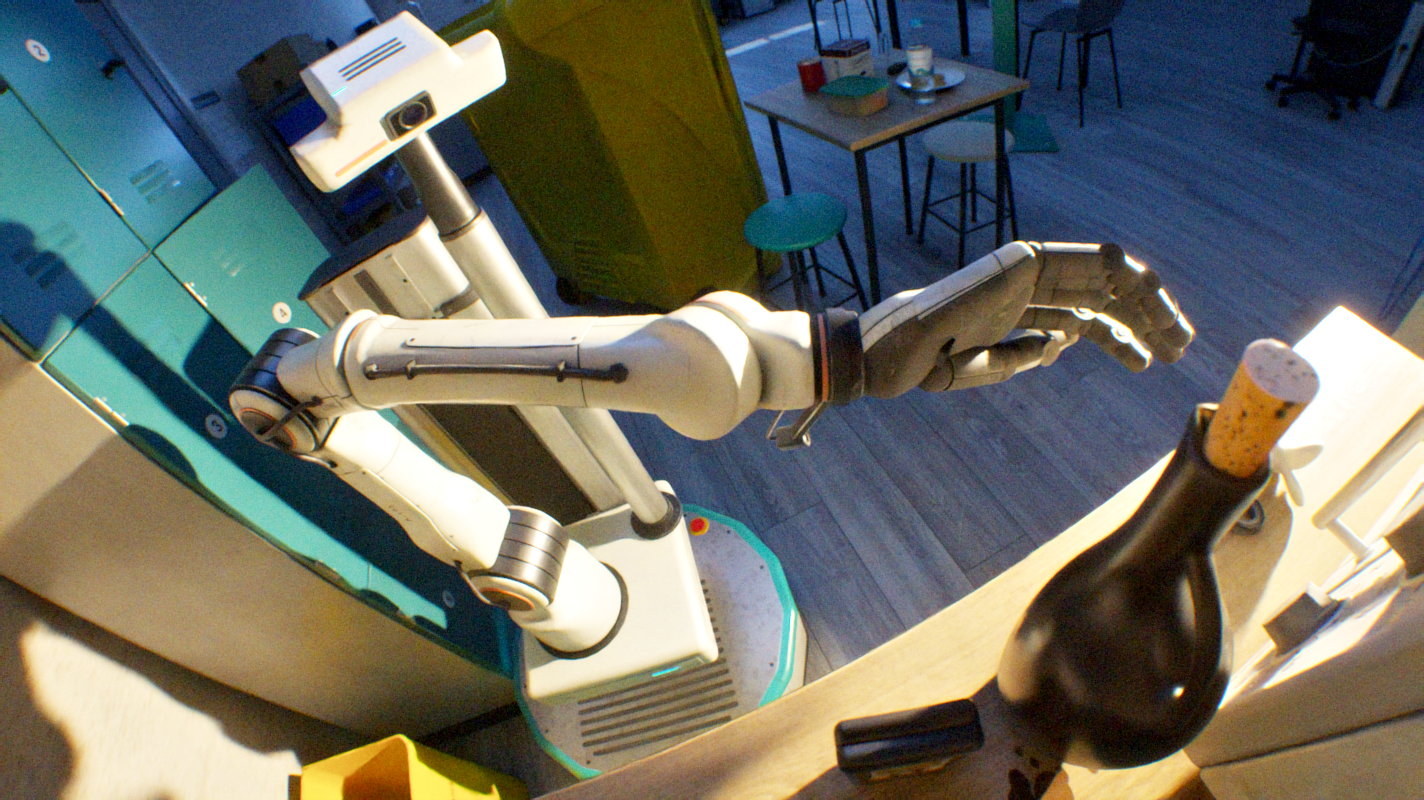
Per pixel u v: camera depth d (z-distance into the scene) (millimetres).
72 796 469
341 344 371
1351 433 266
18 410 391
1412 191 1254
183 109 1363
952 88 1200
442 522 565
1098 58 2746
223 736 791
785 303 1991
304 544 708
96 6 993
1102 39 2961
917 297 305
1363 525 230
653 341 340
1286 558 246
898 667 311
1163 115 2108
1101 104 2330
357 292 563
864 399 1590
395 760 928
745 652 968
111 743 572
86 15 950
